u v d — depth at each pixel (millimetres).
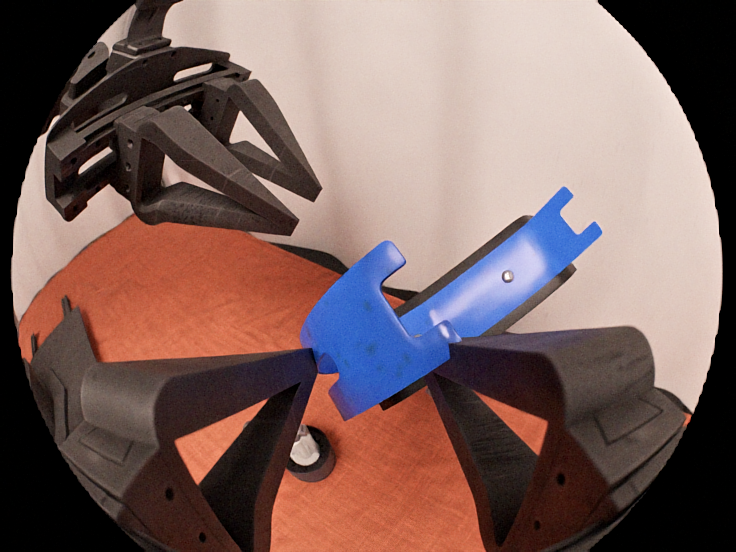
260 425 74
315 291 435
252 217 129
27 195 362
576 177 219
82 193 87
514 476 52
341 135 332
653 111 128
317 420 288
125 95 100
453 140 267
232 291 445
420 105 271
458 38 203
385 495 226
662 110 118
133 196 110
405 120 286
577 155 208
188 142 98
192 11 331
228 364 54
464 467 64
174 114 95
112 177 105
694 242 150
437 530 195
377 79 268
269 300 426
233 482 56
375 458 255
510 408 279
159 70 111
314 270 472
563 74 174
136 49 87
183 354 355
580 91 174
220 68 159
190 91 128
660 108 119
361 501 223
